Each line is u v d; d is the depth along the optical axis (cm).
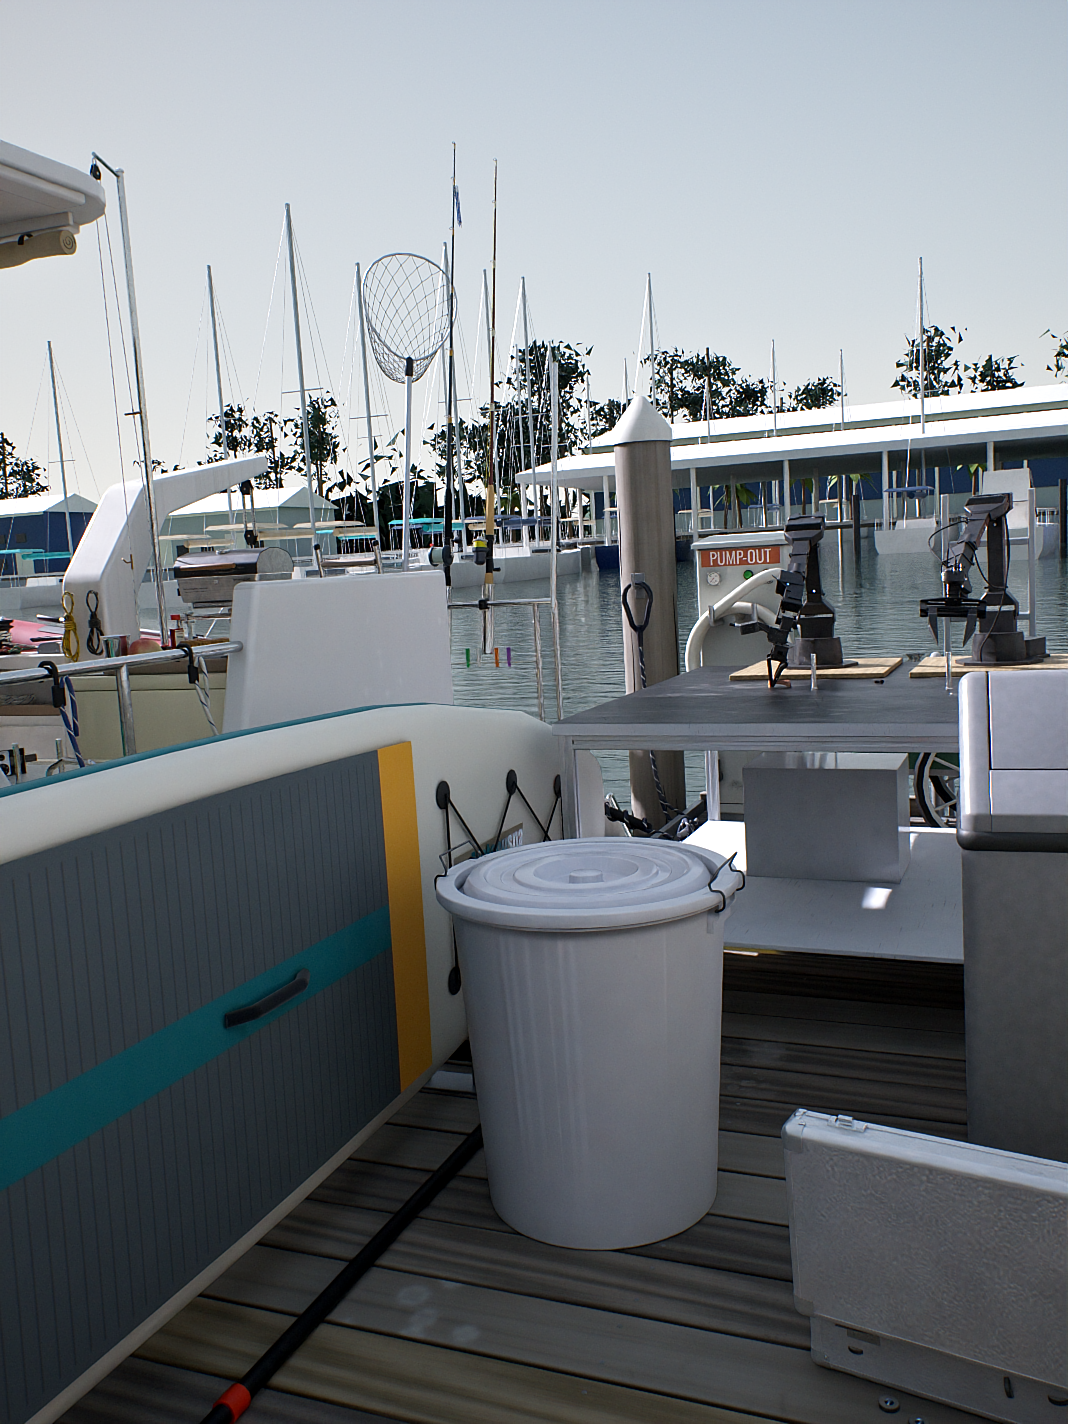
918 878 306.6
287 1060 186.6
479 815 252.4
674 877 196.8
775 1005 289.1
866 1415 152.8
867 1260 149.5
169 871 161.8
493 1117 197.1
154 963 158.9
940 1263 144.4
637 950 183.0
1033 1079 186.7
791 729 249.9
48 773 228.8
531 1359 166.7
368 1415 157.8
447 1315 177.5
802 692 300.7
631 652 491.4
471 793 249.0
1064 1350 138.7
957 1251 142.9
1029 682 194.3
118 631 505.0
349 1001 203.3
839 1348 159.6
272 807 183.6
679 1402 156.7
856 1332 157.7
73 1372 145.8
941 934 262.4
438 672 355.3
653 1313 175.0
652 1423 153.3
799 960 319.2
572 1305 178.1
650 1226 191.5
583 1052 185.1
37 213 384.9
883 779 300.8
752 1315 173.3
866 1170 146.9
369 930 209.5
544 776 283.8
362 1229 201.6
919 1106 233.7
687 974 188.2
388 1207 208.1
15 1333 137.6
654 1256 189.6
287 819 187.2
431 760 233.4
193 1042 166.0
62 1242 144.0
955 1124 226.0
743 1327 170.8
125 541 509.4
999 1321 142.1
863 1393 156.7
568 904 184.4
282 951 185.5
